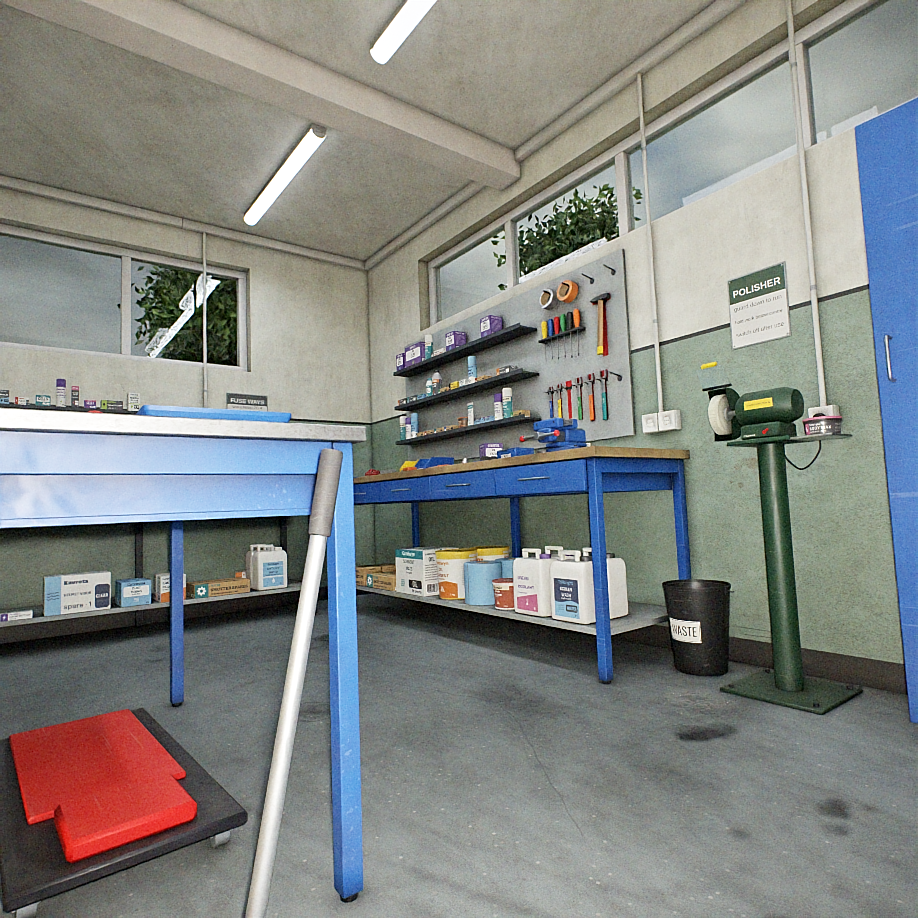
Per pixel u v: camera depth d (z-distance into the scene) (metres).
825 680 2.186
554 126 3.302
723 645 2.303
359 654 2.858
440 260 4.412
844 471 2.165
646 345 2.854
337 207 4.160
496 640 3.036
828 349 2.213
